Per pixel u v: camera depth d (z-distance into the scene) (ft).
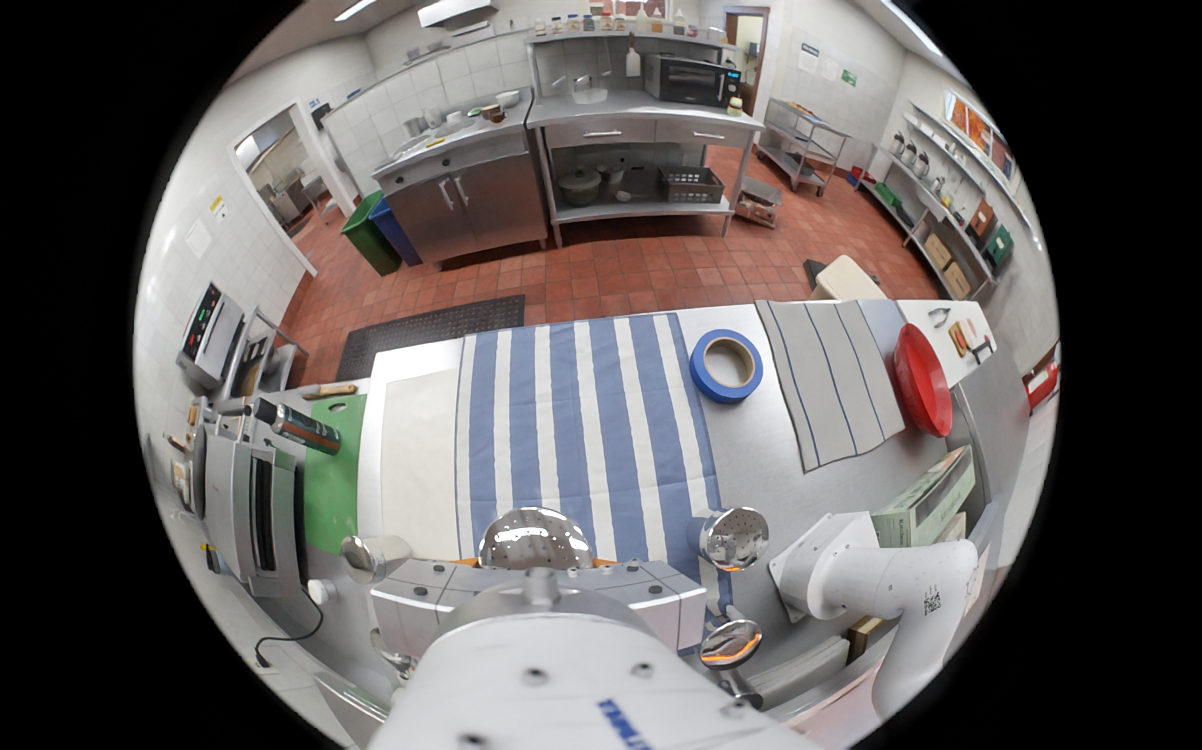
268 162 6.791
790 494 1.046
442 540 1.031
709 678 0.612
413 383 1.407
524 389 1.361
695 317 1.506
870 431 1.106
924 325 1.413
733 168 8.034
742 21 6.135
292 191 9.164
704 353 1.306
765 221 6.291
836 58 3.450
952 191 3.229
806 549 0.819
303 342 5.572
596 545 1.024
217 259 2.265
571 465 1.189
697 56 3.535
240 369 3.548
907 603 0.212
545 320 5.226
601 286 5.527
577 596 0.209
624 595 0.307
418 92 3.523
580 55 3.607
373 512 1.071
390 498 1.112
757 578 0.886
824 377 1.283
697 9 6.066
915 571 0.259
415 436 1.267
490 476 1.173
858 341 1.370
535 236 5.581
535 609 0.170
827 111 5.982
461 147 3.545
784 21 2.953
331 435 1.432
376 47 5.036
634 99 3.893
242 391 3.168
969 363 1.169
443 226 4.894
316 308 6.155
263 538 0.765
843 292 3.144
